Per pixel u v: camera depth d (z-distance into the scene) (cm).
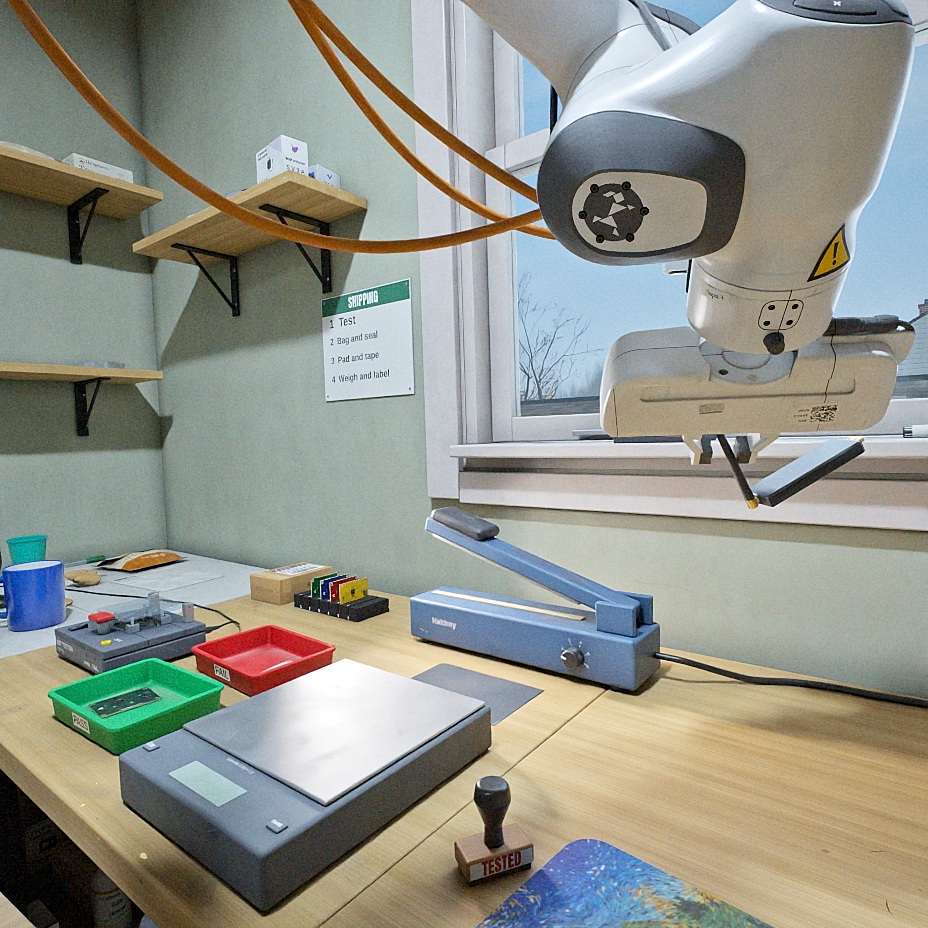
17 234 138.5
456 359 98.8
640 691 66.6
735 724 58.6
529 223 39.0
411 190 103.9
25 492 140.3
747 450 49.2
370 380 112.6
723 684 67.7
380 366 110.8
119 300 155.9
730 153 29.5
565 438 93.2
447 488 101.1
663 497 78.7
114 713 64.0
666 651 78.1
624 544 84.2
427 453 103.4
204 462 151.4
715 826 43.8
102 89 152.2
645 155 30.1
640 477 80.5
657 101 29.9
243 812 40.5
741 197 31.1
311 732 50.4
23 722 63.7
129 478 158.3
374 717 52.7
